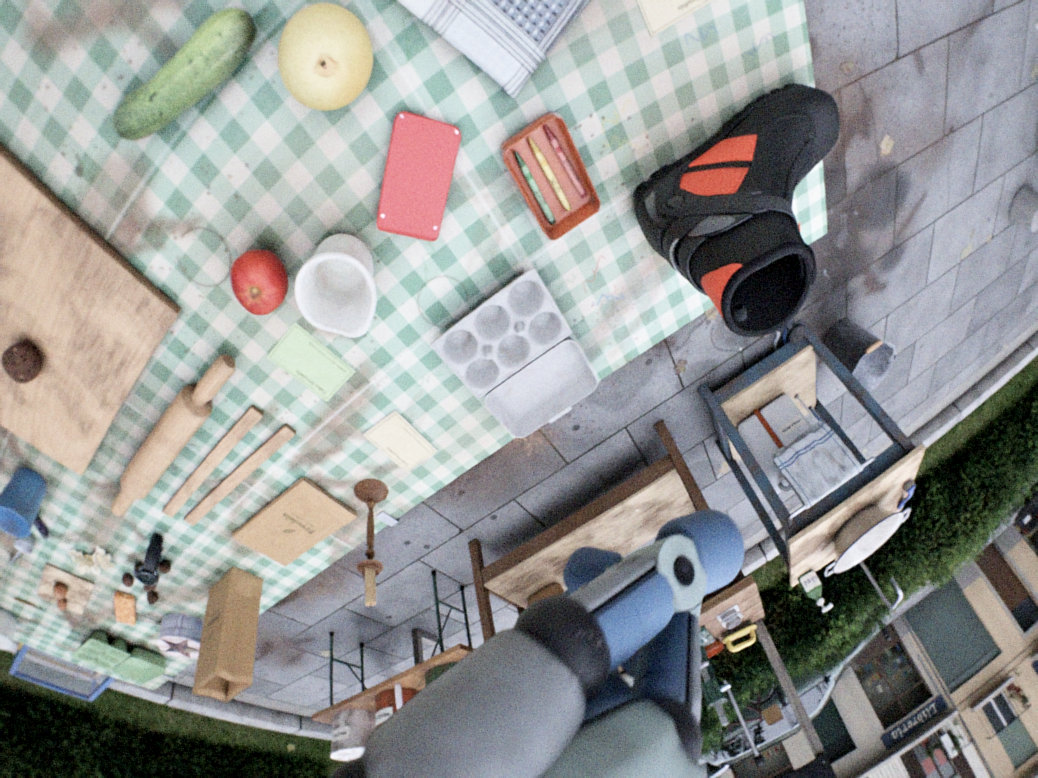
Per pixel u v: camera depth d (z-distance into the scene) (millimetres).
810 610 3515
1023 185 1692
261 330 462
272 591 777
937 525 3257
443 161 411
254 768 2880
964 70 1197
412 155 396
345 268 450
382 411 600
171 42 254
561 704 59
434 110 386
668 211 428
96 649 671
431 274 499
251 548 683
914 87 1214
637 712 65
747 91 459
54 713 1725
